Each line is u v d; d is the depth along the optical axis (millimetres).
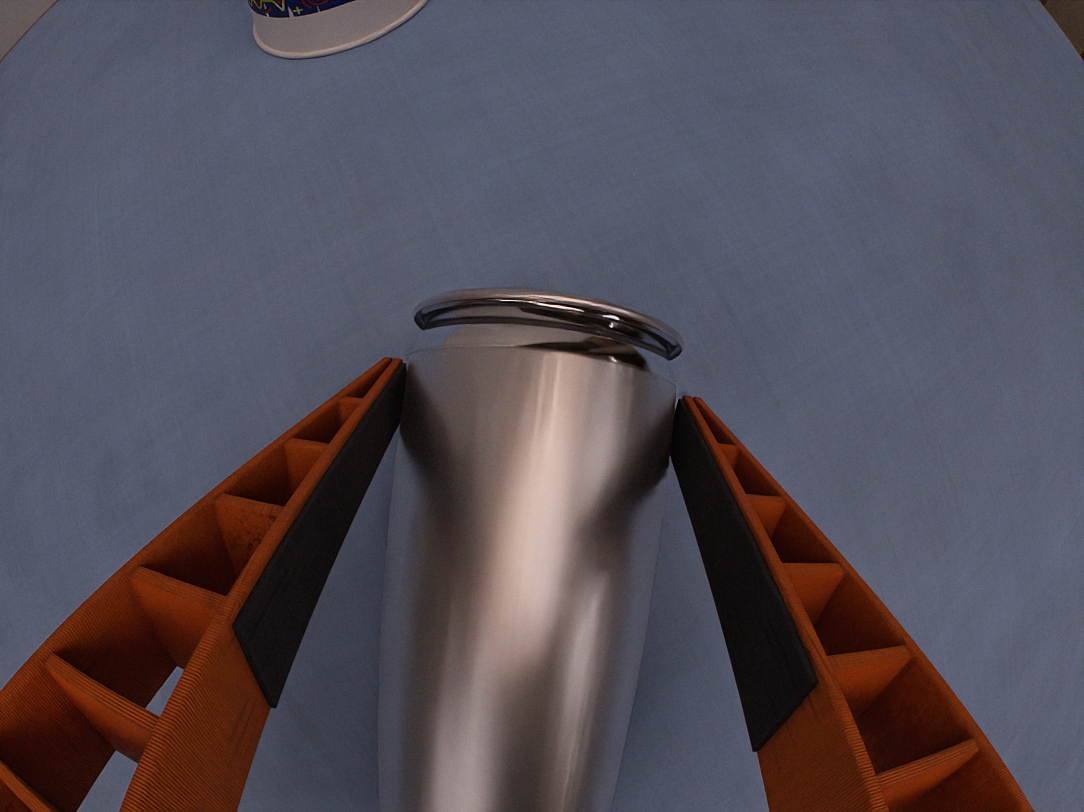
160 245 139
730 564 71
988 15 202
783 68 164
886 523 149
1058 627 153
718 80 160
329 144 146
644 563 94
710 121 157
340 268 143
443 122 150
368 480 86
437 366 92
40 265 133
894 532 149
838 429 150
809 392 150
